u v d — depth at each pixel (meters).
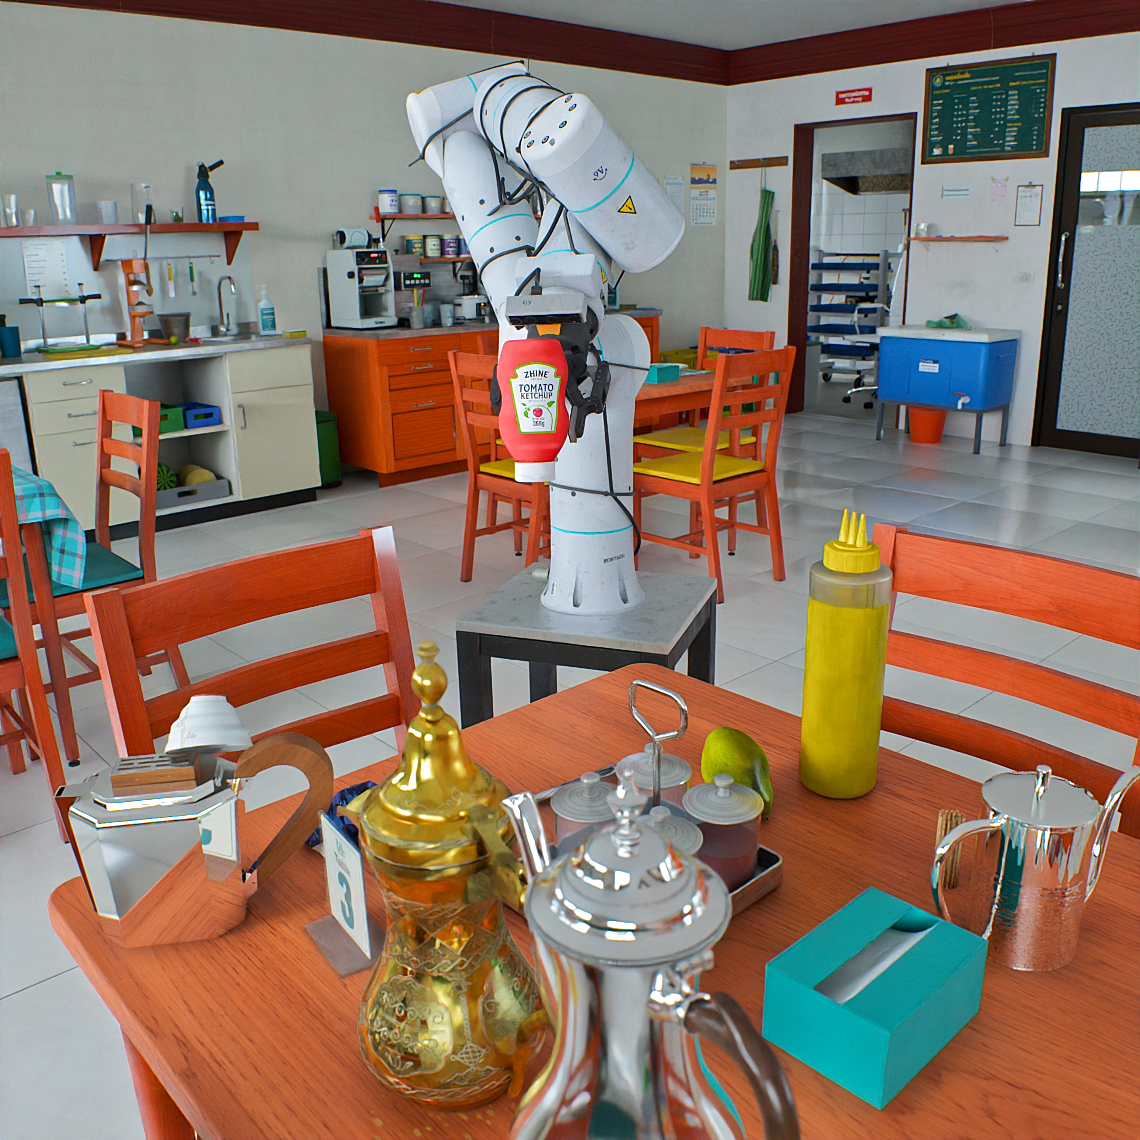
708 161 7.742
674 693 0.804
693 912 0.414
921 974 0.662
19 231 4.522
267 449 5.201
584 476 1.491
